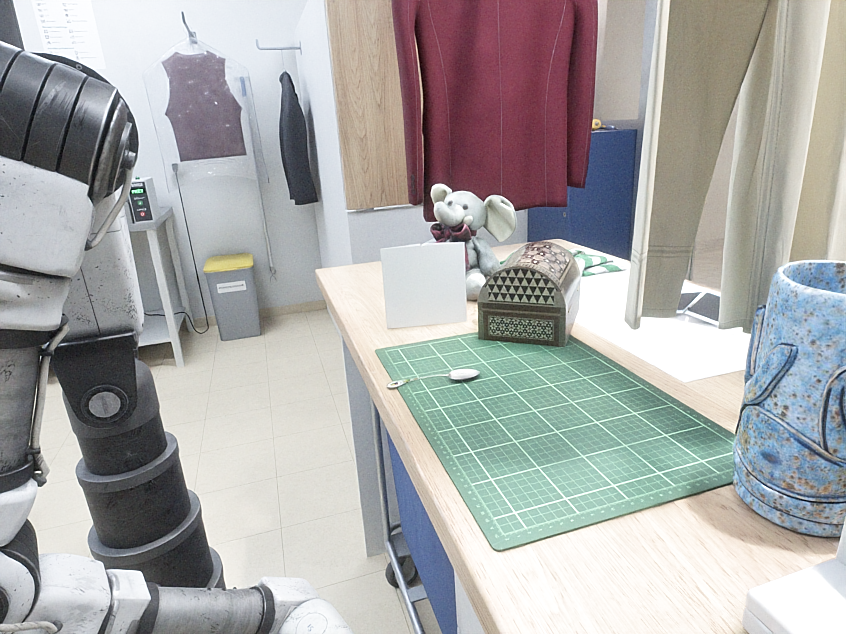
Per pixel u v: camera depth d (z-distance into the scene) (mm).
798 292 385
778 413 416
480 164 1309
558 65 1293
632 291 471
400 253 885
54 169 400
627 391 661
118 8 3130
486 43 1225
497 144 1299
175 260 3556
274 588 658
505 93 1267
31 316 417
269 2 3350
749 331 554
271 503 1929
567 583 396
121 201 465
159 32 3224
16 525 442
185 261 3646
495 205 1104
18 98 378
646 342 806
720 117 486
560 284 788
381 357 803
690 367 719
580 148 1349
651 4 3339
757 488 440
